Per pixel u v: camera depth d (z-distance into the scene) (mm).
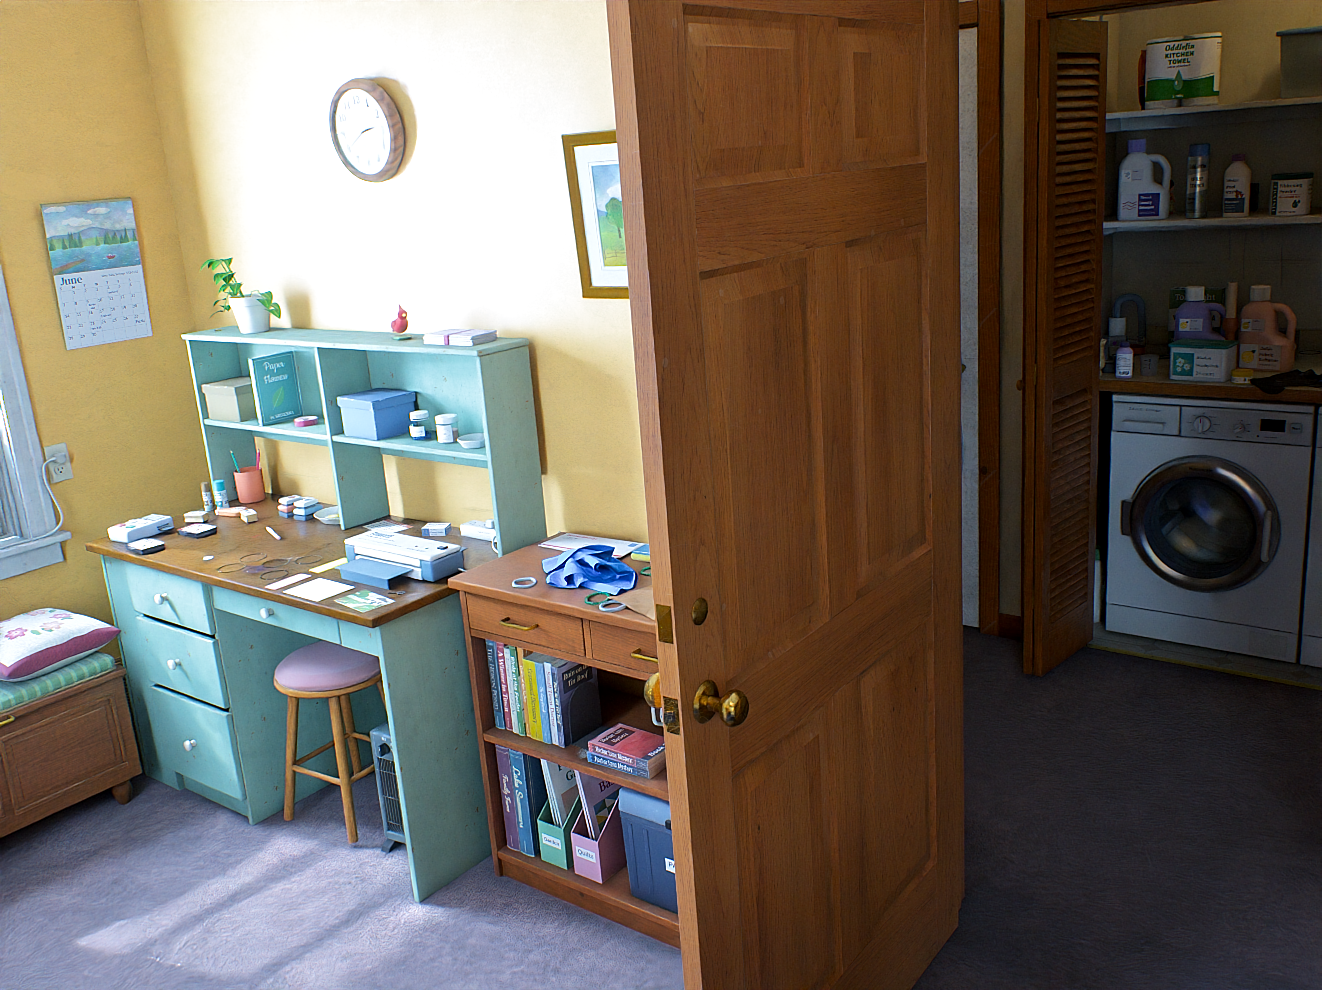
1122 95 4436
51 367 3660
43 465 3650
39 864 3286
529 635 2754
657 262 1567
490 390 2966
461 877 3077
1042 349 3626
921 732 2439
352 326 3509
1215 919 2698
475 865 3125
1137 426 3954
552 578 2765
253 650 3340
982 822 3145
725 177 1685
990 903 2813
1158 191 4133
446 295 3233
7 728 3250
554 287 2989
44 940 2947
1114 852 2973
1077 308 3745
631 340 2882
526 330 3085
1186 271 4457
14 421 3579
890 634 2268
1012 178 3854
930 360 2289
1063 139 3532
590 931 2822
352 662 3239
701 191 1631
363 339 3258
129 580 3439
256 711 3369
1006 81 3788
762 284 1787
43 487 3662
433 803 2981
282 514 3638
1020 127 3798
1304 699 3666
